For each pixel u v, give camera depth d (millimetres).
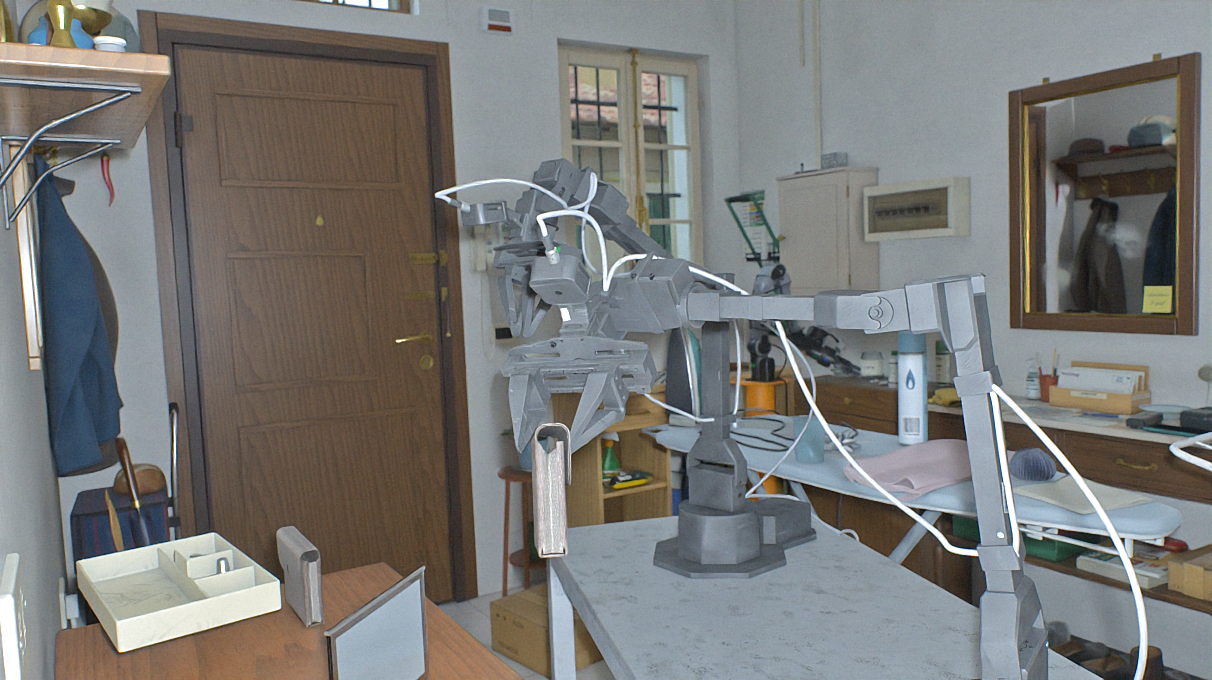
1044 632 741
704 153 4108
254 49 2977
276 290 3051
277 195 3039
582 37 3666
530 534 3403
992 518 704
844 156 3506
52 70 752
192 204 2900
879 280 3477
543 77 3578
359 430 3225
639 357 809
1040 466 1483
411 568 3348
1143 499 1348
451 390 3406
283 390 3077
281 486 3087
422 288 3330
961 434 2817
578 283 808
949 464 1622
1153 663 2410
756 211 4053
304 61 3068
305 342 3110
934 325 690
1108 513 1307
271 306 3044
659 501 3611
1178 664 2630
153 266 2857
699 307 843
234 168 2963
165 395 2892
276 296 3052
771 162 3954
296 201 3074
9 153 1320
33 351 1344
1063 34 2784
